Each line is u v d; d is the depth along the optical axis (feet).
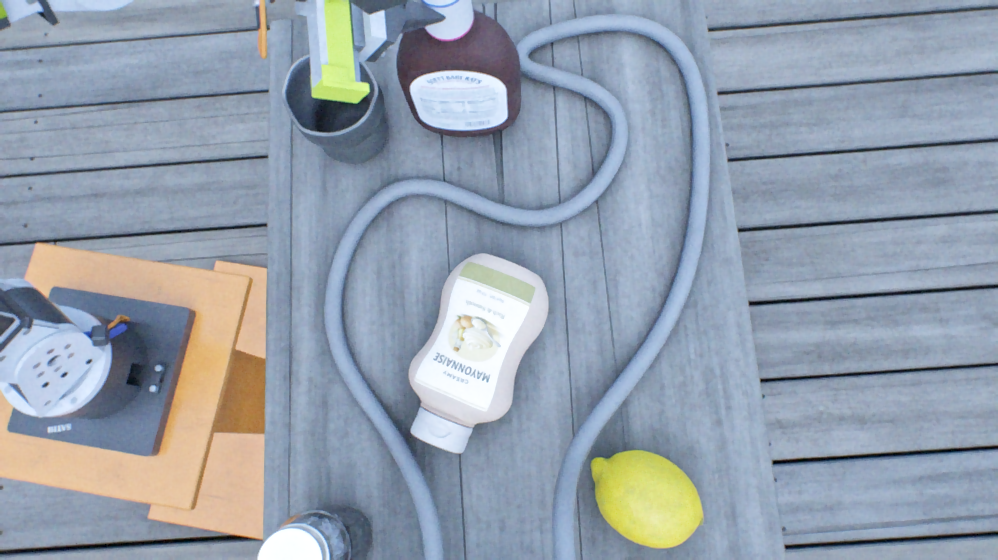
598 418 2.042
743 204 4.425
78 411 1.960
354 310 2.271
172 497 2.115
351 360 2.188
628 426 2.156
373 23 1.530
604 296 2.252
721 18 4.734
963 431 4.065
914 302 4.250
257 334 4.303
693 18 2.468
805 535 3.967
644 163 2.351
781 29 4.697
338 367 2.182
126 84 4.775
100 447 2.108
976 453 4.036
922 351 4.181
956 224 4.349
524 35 2.476
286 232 2.340
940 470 4.021
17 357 1.679
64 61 4.833
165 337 2.179
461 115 2.198
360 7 1.371
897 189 4.411
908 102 4.547
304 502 2.139
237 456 4.139
